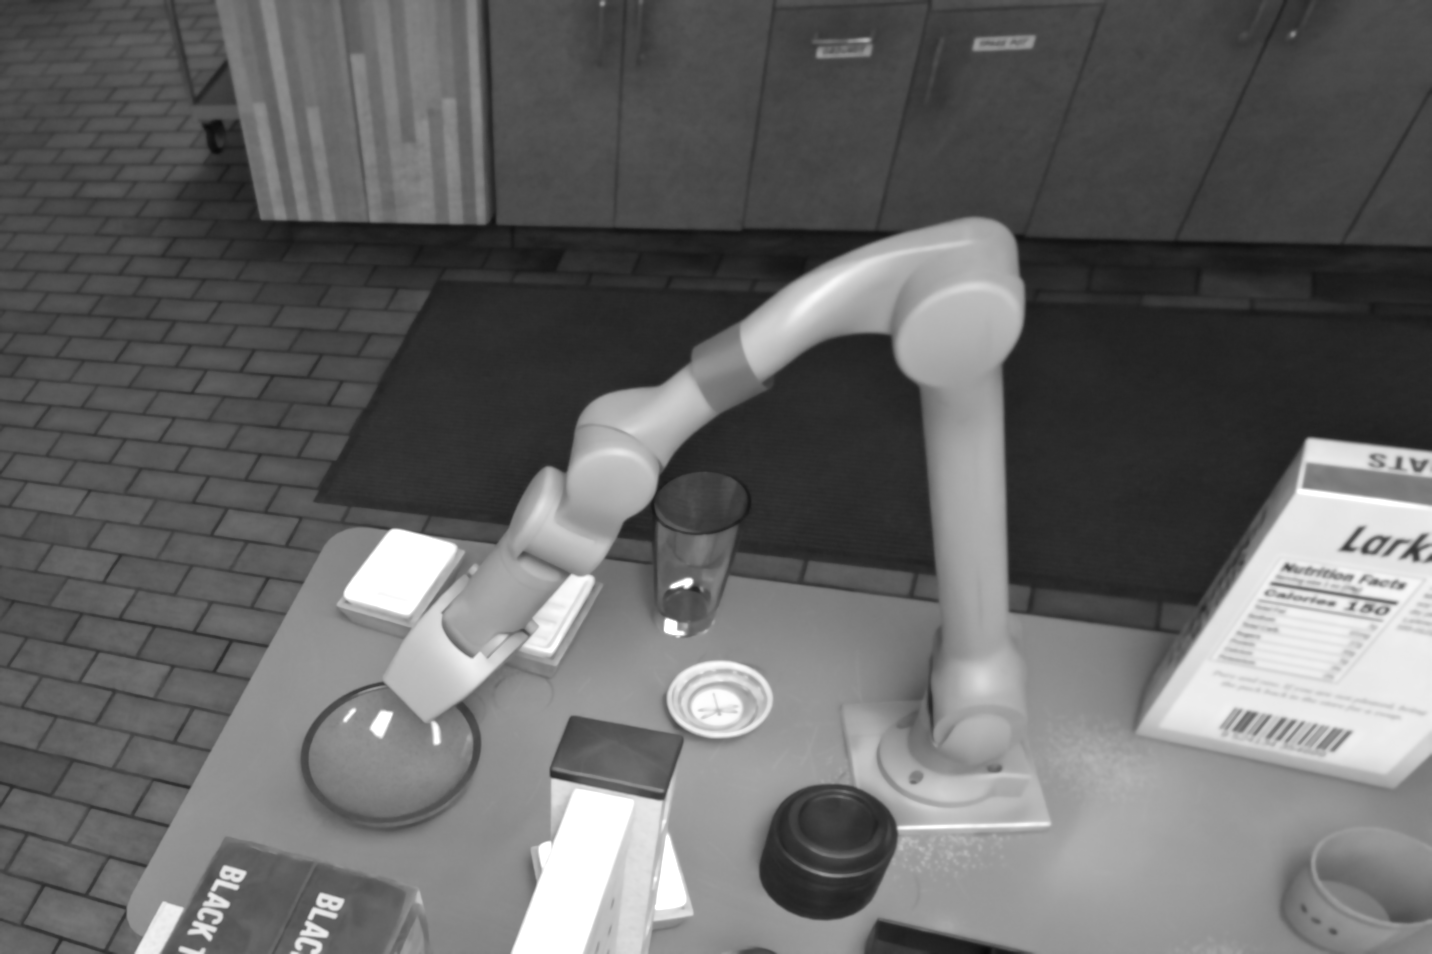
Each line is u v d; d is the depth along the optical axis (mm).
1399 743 904
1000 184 2468
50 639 2683
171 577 2705
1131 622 2085
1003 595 851
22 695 2605
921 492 2345
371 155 2971
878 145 2499
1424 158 2161
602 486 828
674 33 2481
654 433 803
